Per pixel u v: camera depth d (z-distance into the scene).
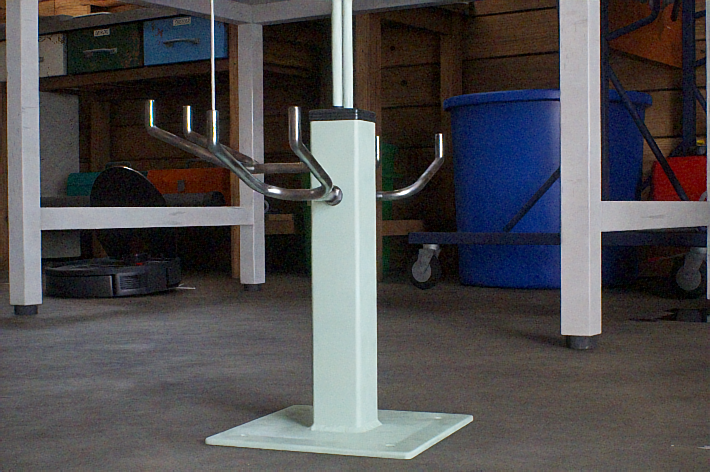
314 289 1.110
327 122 1.101
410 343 1.866
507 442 1.070
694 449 1.029
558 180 3.033
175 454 1.030
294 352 1.761
